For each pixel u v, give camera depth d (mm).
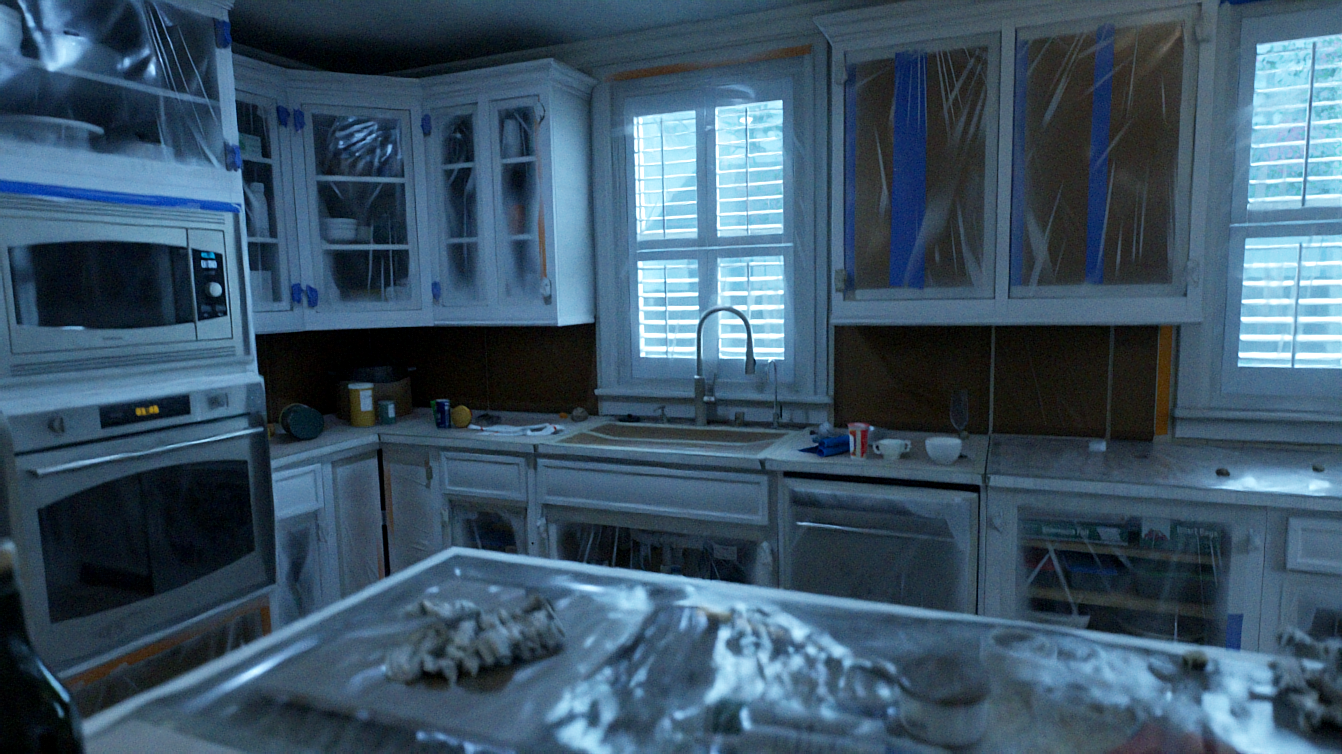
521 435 3074
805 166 3011
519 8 2872
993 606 2355
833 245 2701
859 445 2505
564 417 3458
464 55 3426
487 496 3021
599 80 3318
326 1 2761
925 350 2911
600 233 3394
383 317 3322
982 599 2365
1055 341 2753
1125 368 2671
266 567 2647
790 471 2621
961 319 2564
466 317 3340
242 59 2877
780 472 2570
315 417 3084
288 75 3068
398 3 2796
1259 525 2068
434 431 3206
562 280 3189
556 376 3561
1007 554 2321
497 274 3265
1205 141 2254
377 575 3260
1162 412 2651
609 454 2778
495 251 3249
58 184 2083
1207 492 2079
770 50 3016
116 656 2249
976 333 2851
